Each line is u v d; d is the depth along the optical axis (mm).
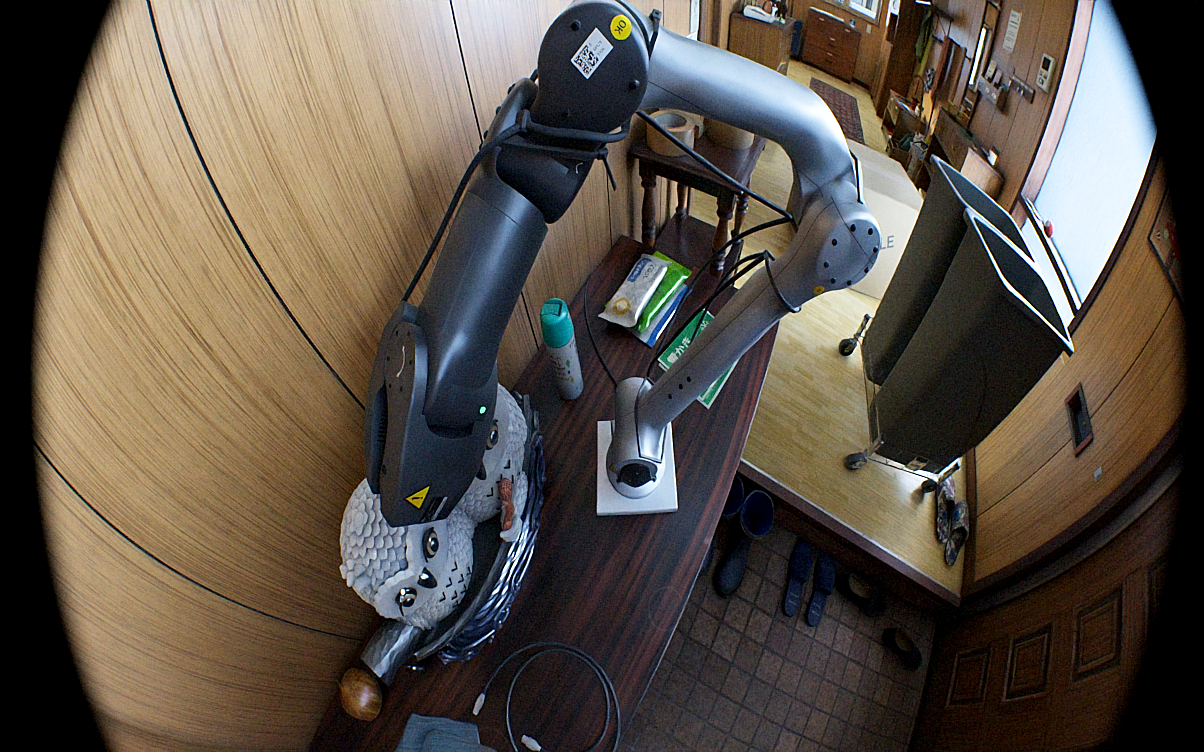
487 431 253
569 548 536
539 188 206
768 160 2215
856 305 1500
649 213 882
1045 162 459
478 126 395
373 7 197
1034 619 329
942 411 718
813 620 1035
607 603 491
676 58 157
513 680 431
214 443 177
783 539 1234
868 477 1086
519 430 475
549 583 510
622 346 719
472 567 437
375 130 270
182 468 136
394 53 246
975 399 614
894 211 1151
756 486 1154
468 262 192
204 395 160
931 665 804
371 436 208
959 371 604
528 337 687
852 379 1298
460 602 402
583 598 496
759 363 676
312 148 212
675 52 155
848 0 3111
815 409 1251
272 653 259
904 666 857
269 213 192
